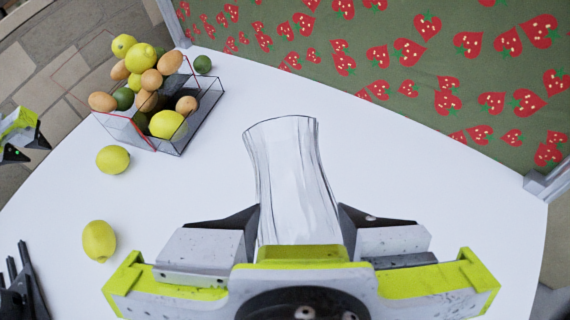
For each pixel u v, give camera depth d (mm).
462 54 357
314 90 640
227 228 129
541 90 287
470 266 96
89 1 667
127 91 560
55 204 535
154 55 531
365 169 485
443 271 98
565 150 305
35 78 632
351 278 77
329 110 591
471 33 319
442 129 502
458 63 374
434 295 86
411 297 88
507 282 310
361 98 603
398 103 538
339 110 587
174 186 519
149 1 864
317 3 472
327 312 67
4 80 533
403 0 358
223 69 759
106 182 553
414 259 108
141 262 118
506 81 328
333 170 493
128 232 465
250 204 473
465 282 89
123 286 93
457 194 423
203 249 108
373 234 115
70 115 815
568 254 624
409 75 466
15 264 433
